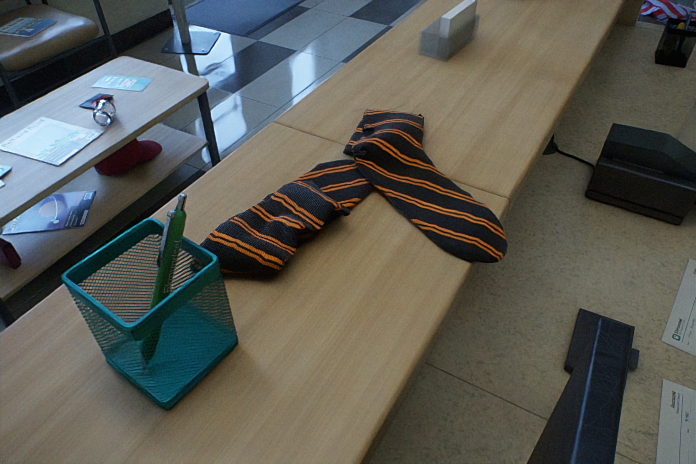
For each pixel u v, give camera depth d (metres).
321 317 0.435
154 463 0.350
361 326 0.429
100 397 0.385
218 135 2.600
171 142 2.279
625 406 0.745
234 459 0.351
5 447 0.358
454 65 0.758
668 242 0.980
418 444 0.708
